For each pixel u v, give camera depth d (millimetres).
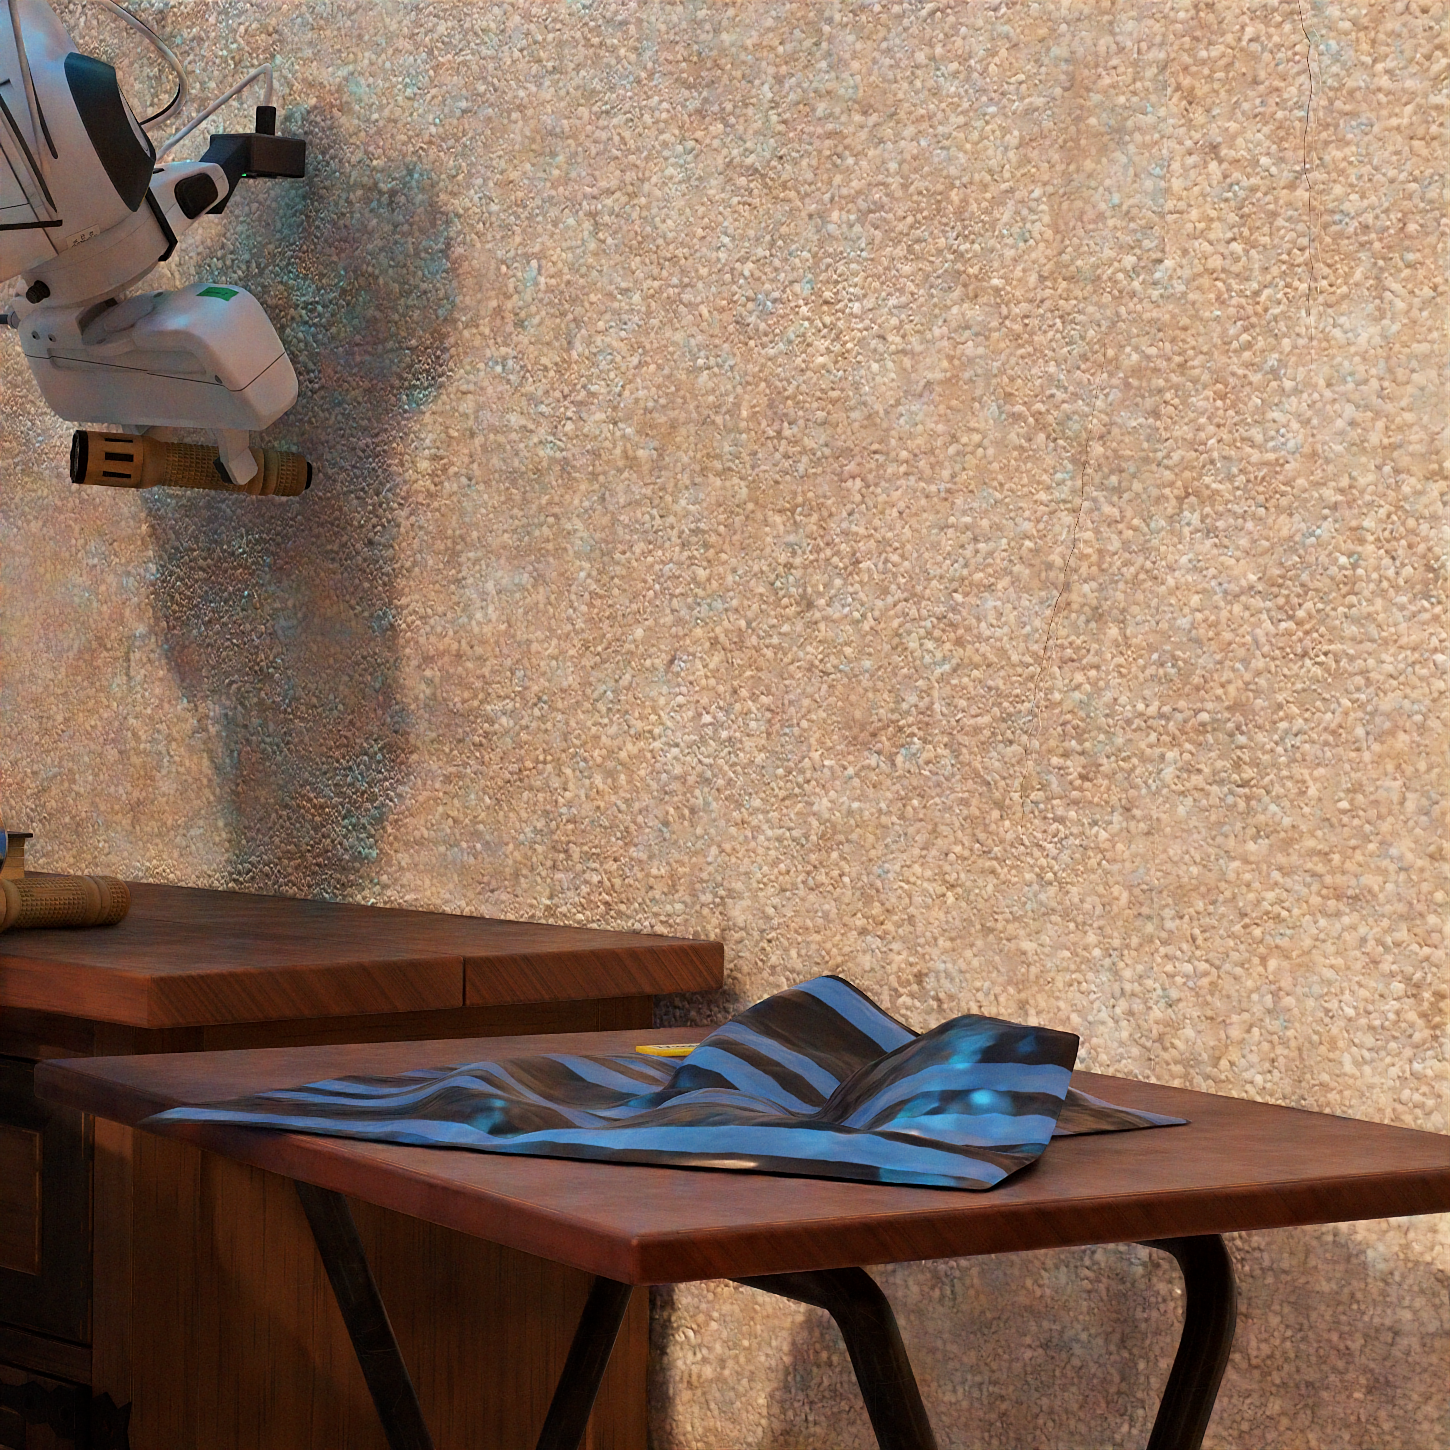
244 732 2307
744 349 1959
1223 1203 1282
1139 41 1750
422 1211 1291
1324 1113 1485
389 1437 1675
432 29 2160
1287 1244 1628
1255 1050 1641
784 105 1935
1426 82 1569
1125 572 1758
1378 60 1588
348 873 2226
